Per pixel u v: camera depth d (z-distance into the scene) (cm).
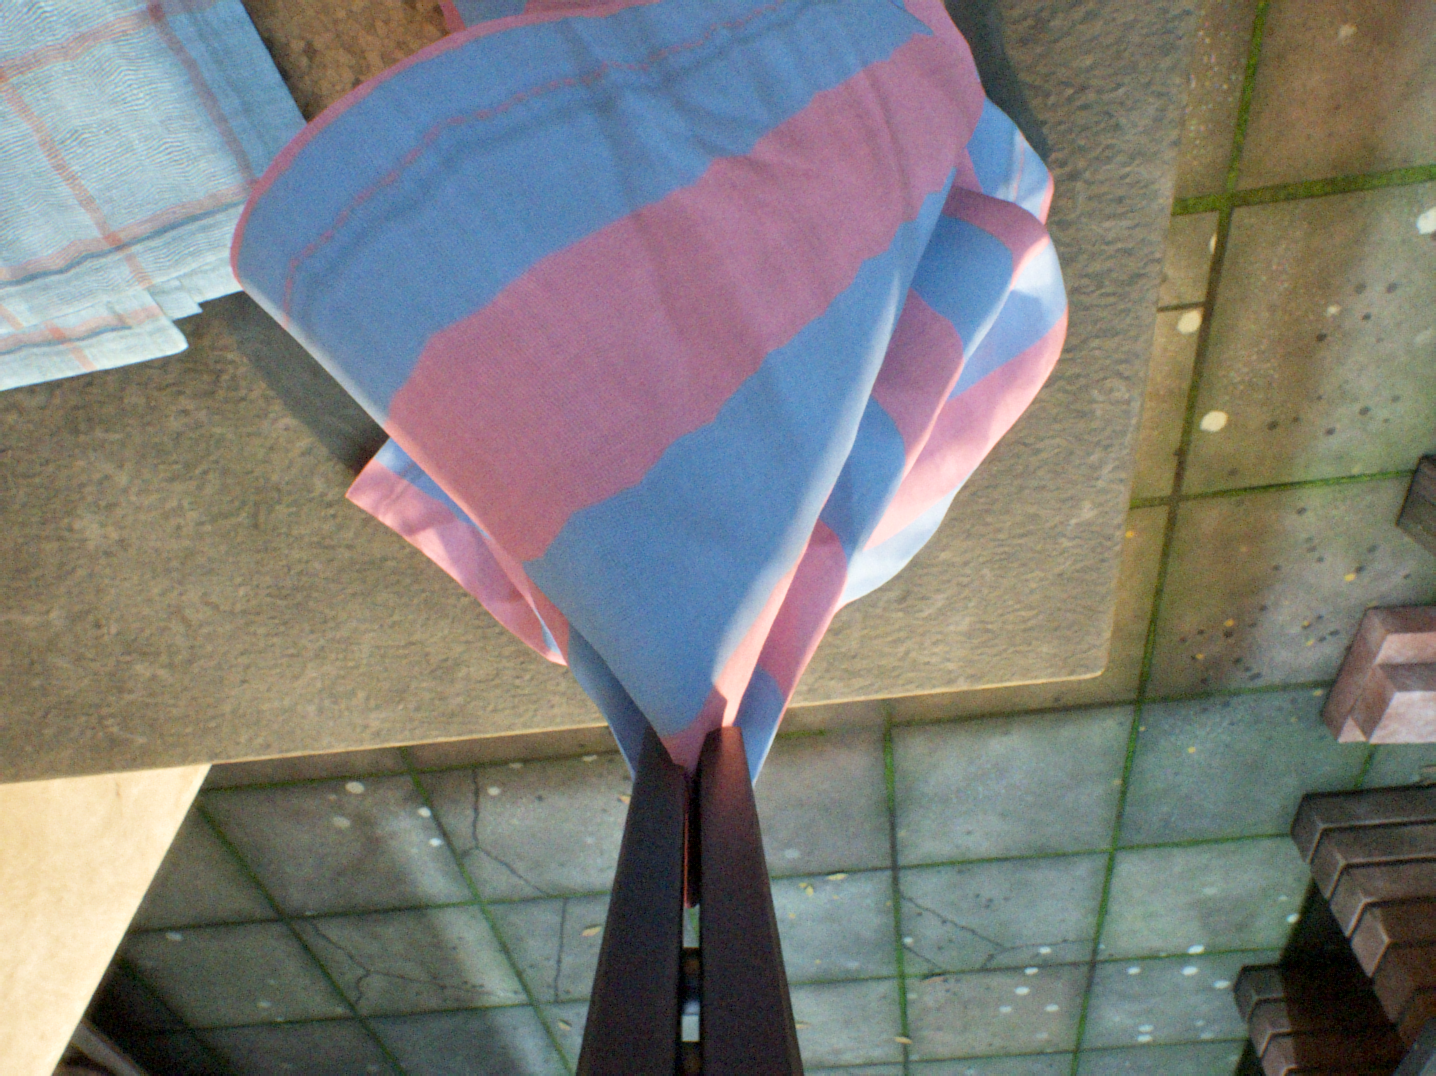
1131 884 188.4
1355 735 153.2
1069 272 22.7
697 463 10.0
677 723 9.5
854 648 30.2
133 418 25.0
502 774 166.9
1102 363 24.2
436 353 9.3
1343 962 205.0
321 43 19.3
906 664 30.6
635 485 9.4
